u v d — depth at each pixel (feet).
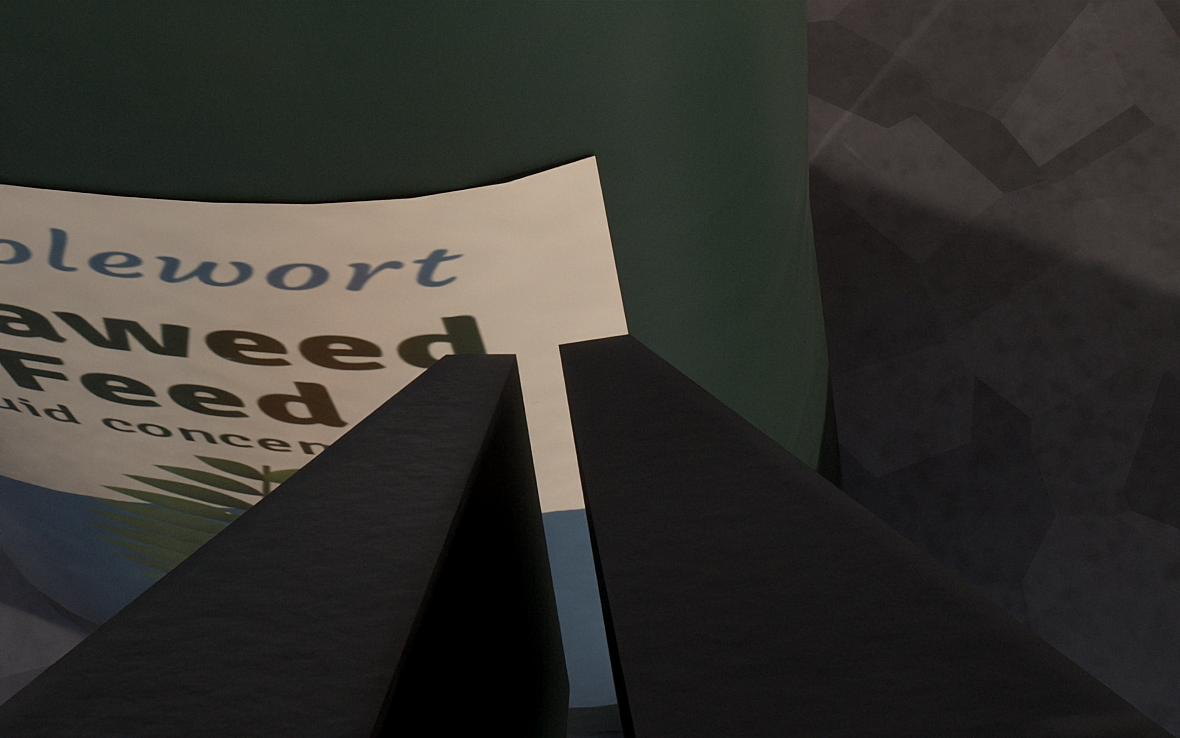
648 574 0.168
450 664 0.178
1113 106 1.187
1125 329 1.145
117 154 0.665
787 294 0.846
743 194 0.738
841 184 1.195
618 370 0.199
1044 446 1.131
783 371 0.882
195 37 0.616
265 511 0.184
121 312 0.755
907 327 1.163
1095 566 1.107
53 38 0.626
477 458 0.190
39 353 0.802
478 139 0.649
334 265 0.702
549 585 0.216
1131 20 1.202
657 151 0.678
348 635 0.167
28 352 0.804
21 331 0.788
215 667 0.164
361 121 0.640
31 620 1.182
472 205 0.671
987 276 1.166
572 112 0.646
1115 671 1.089
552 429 0.811
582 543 0.901
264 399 0.800
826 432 1.012
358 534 0.180
